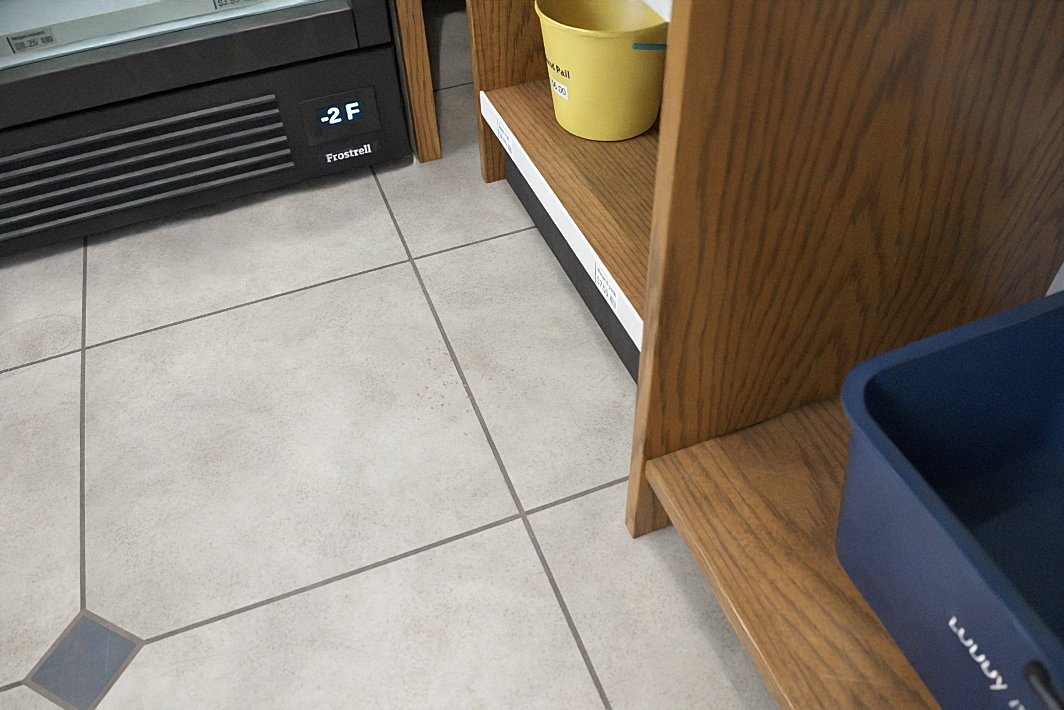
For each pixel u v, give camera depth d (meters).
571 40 0.843
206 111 0.985
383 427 0.836
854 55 0.440
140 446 0.828
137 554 0.741
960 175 0.548
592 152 0.922
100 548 0.746
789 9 0.404
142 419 0.853
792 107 0.450
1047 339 0.542
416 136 1.135
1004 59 0.485
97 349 0.928
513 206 1.089
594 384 0.867
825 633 0.546
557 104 0.937
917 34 0.446
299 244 1.049
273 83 0.998
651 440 0.633
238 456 0.816
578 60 0.858
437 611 0.695
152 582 0.720
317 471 0.800
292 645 0.677
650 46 0.831
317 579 0.719
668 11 0.516
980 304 0.680
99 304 0.982
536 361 0.893
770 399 0.657
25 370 0.909
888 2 0.423
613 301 0.774
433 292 0.976
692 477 0.638
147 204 1.043
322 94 1.032
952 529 0.413
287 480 0.794
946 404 0.543
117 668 0.664
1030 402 0.587
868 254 0.571
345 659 0.667
